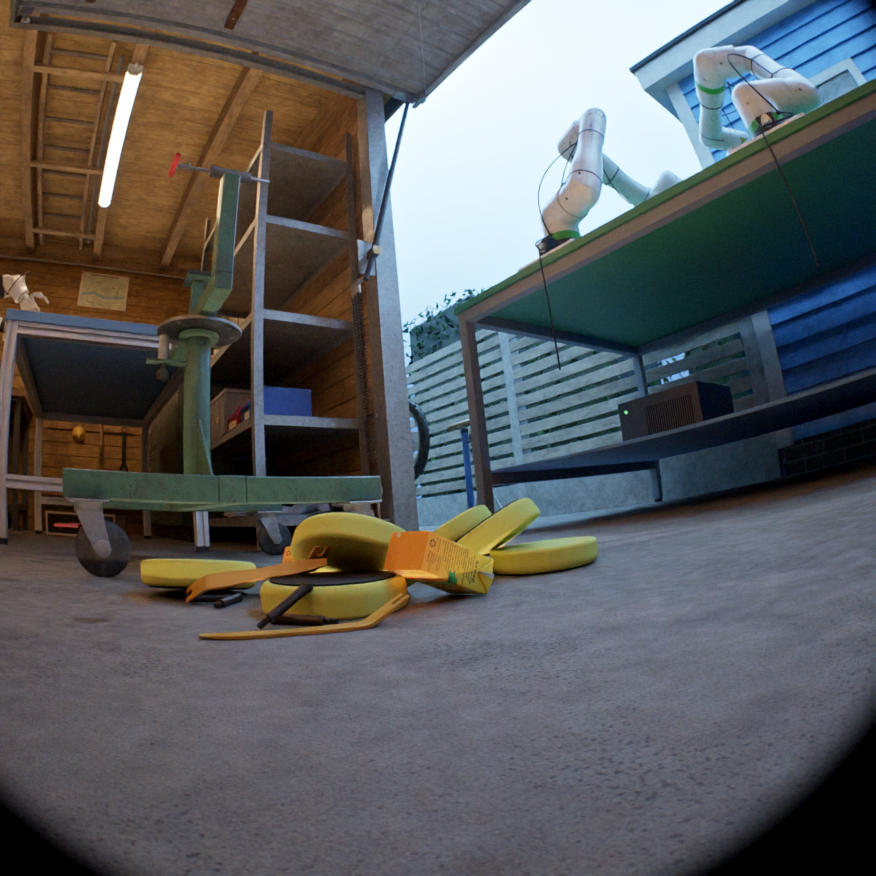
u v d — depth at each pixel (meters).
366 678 0.258
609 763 0.123
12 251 3.377
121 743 0.144
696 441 1.719
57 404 2.469
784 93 1.055
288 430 2.067
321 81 2.135
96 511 0.734
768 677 0.147
